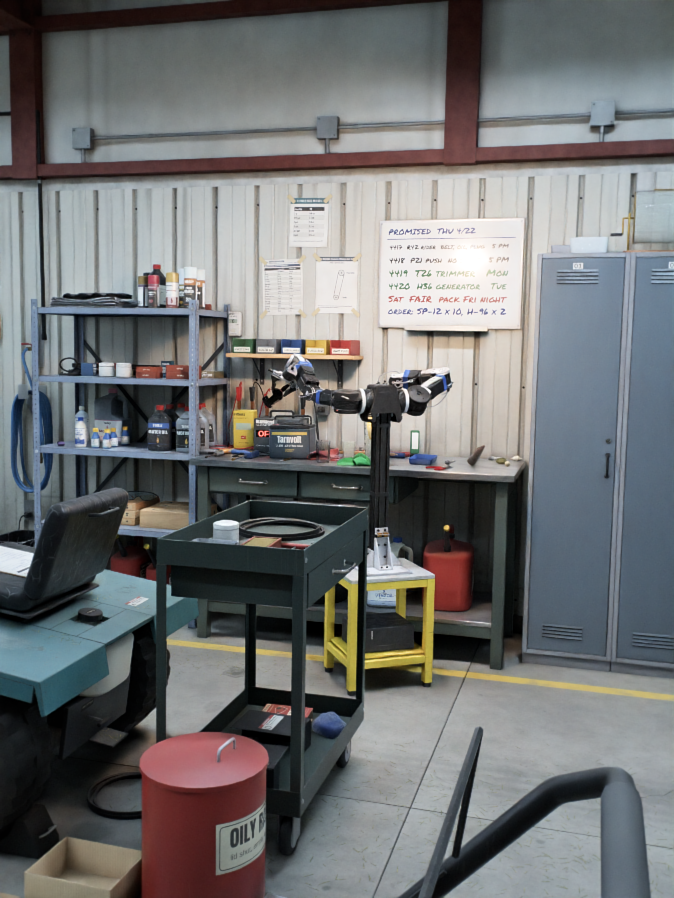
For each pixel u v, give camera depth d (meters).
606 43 4.270
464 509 4.640
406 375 4.058
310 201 4.700
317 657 4.211
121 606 3.042
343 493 4.210
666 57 4.209
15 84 5.010
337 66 4.609
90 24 4.870
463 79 4.385
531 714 3.598
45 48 5.023
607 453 3.995
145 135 4.874
